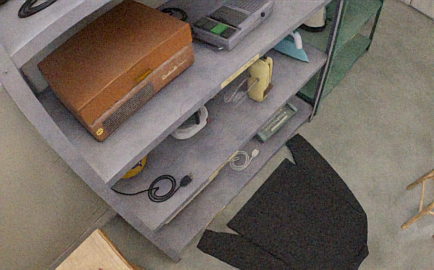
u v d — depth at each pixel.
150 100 0.773
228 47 0.835
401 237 1.433
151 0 0.989
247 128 1.213
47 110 0.785
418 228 1.443
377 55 2.196
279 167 1.714
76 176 1.213
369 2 1.769
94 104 0.617
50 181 1.096
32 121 0.405
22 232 1.082
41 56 0.776
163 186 1.100
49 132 0.446
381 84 2.028
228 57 0.840
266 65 1.137
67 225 1.334
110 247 0.652
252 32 0.895
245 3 0.899
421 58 2.185
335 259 1.401
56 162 1.074
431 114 1.862
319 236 1.479
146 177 1.123
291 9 0.959
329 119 1.885
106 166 0.677
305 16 0.941
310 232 1.496
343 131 1.831
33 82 0.804
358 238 1.448
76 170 0.550
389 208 1.536
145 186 1.103
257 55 0.851
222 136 1.199
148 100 0.773
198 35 0.876
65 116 0.767
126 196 1.085
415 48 2.256
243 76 1.363
